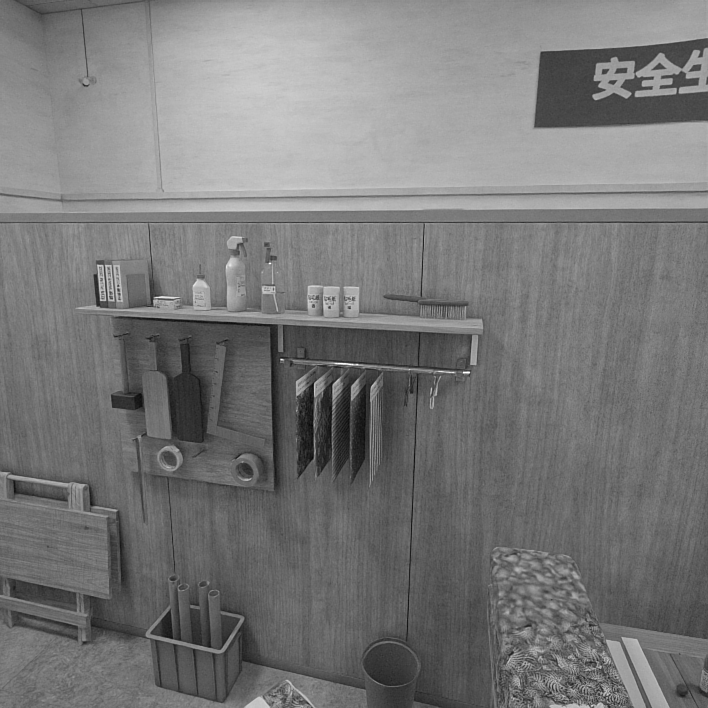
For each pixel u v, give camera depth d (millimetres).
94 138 4631
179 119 4384
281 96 4120
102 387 2073
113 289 1754
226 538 2075
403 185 4024
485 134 3795
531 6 3547
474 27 3664
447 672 1941
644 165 3576
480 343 1645
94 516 2133
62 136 4711
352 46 3902
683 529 1606
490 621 1335
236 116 4250
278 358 1842
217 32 4142
